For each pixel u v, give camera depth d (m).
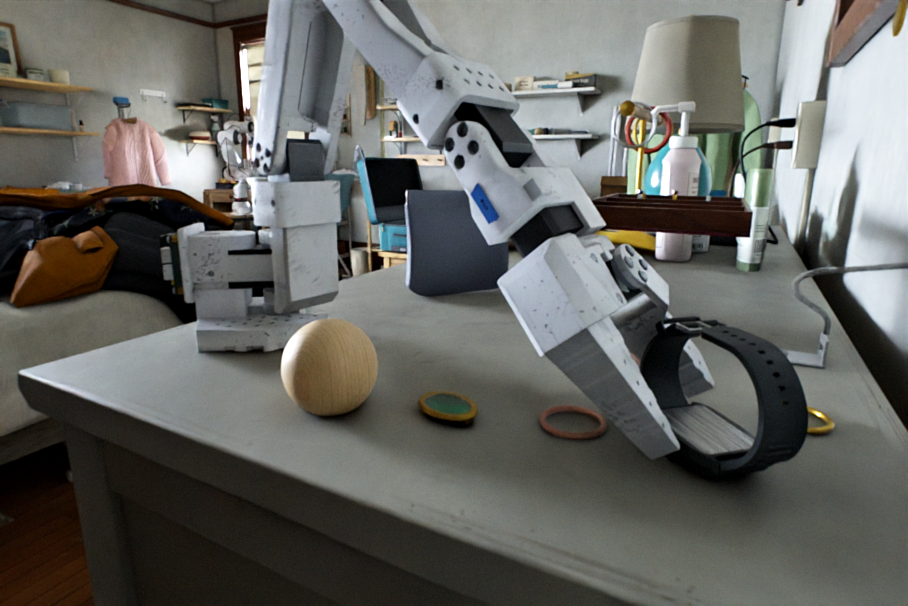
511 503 0.204
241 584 0.297
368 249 4.605
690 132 1.223
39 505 1.608
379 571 0.232
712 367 0.342
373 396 0.298
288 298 0.359
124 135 4.541
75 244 1.603
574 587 0.167
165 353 0.364
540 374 0.331
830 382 0.319
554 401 0.293
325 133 0.366
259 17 5.242
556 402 0.292
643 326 0.263
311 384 0.258
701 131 1.209
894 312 0.415
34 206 1.896
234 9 5.401
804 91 1.378
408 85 0.258
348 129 5.015
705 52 1.001
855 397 0.298
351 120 4.978
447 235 0.511
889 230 0.456
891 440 0.251
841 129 0.755
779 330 0.421
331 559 0.245
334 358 0.259
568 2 3.860
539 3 3.959
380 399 0.295
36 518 1.549
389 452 0.240
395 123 4.612
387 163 3.622
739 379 0.323
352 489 0.212
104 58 4.672
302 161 0.354
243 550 0.278
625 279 0.247
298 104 0.352
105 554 0.354
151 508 0.316
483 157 0.240
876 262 0.484
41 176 4.353
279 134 0.332
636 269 0.248
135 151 4.660
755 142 2.489
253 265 0.381
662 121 1.020
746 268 0.661
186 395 0.298
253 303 0.405
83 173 4.628
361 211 5.129
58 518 1.549
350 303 0.498
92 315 1.552
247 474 0.237
